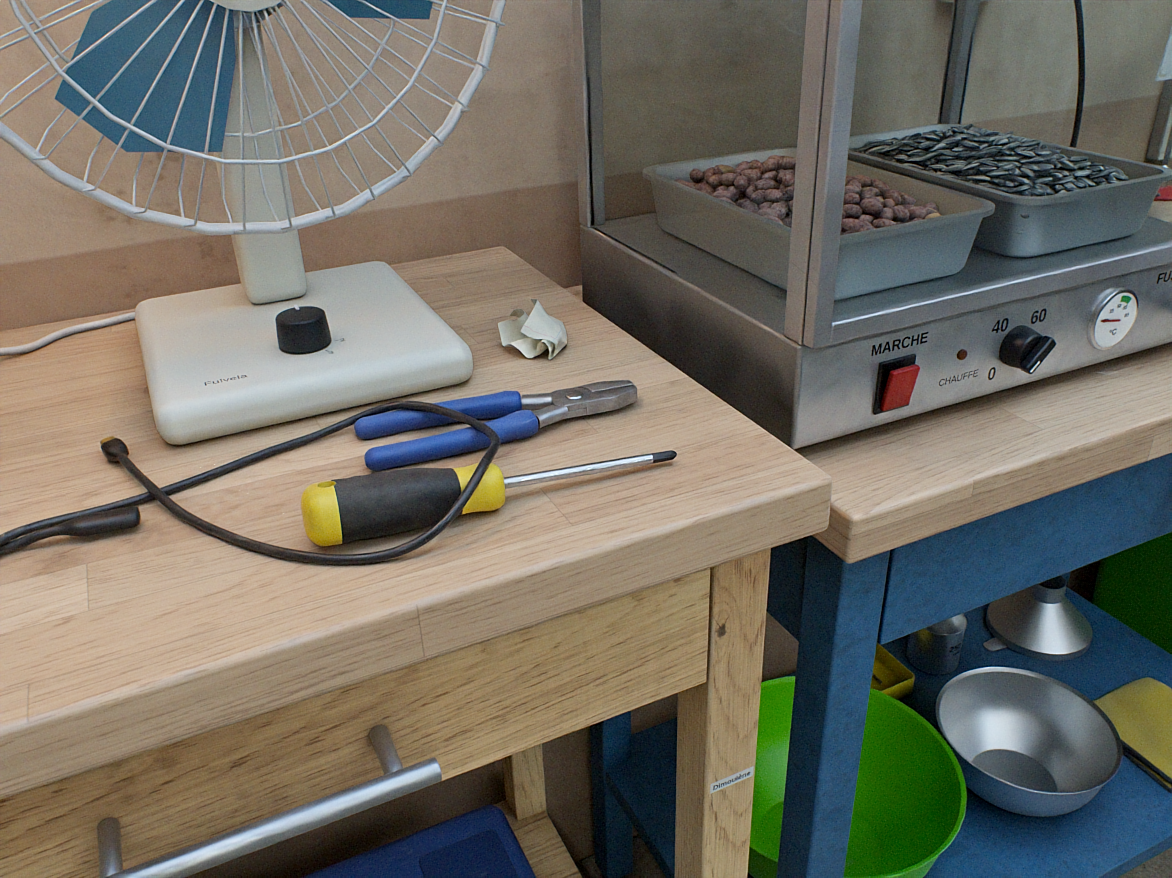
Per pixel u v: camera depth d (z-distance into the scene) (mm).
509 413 597
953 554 683
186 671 408
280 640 423
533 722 543
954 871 1062
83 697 396
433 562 471
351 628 433
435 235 898
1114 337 725
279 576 465
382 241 878
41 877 447
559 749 1261
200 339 657
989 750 1208
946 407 705
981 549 696
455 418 572
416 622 447
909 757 1107
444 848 942
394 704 494
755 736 638
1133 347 747
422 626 449
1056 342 705
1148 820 1111
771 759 1162
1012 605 1393
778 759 1164
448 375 635
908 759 1108
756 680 613
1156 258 695
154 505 526
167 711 410
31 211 748
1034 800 1057
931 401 673
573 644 531
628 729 1192
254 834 437
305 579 462
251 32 608
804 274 578
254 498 529
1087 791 1050
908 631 699
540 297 793
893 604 678
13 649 424
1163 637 1450
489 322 748
